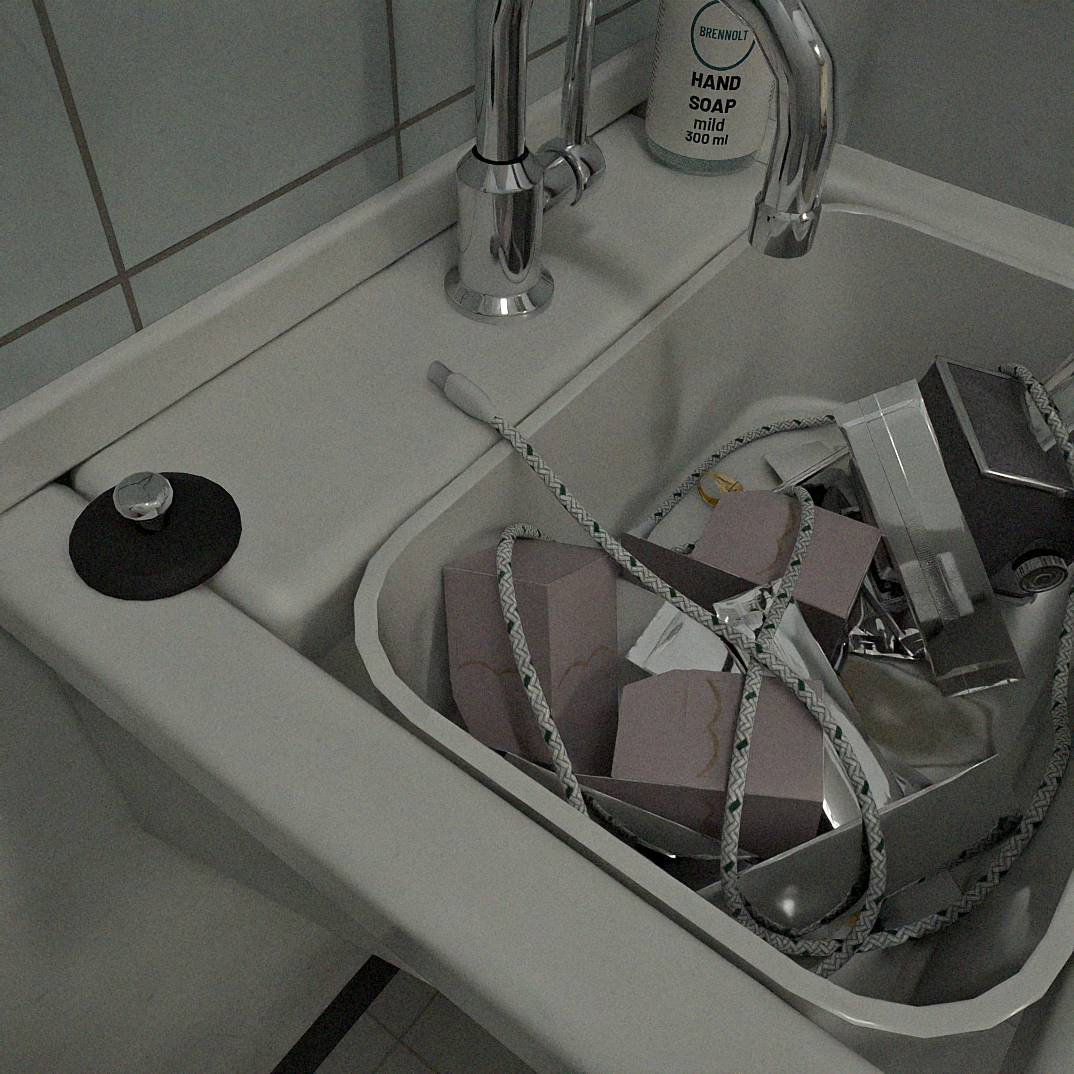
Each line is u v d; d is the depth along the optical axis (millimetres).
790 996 286
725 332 551
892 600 512
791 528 483
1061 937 295
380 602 372
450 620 418
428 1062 1035
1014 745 476
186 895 656
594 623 418
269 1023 874
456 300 471
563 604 397
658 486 563
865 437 464
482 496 417
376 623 361
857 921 379
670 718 386
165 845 607
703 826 387
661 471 558
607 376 462
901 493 466
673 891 300
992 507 467
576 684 412
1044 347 538
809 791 362
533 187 433
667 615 457
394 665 384
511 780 321
